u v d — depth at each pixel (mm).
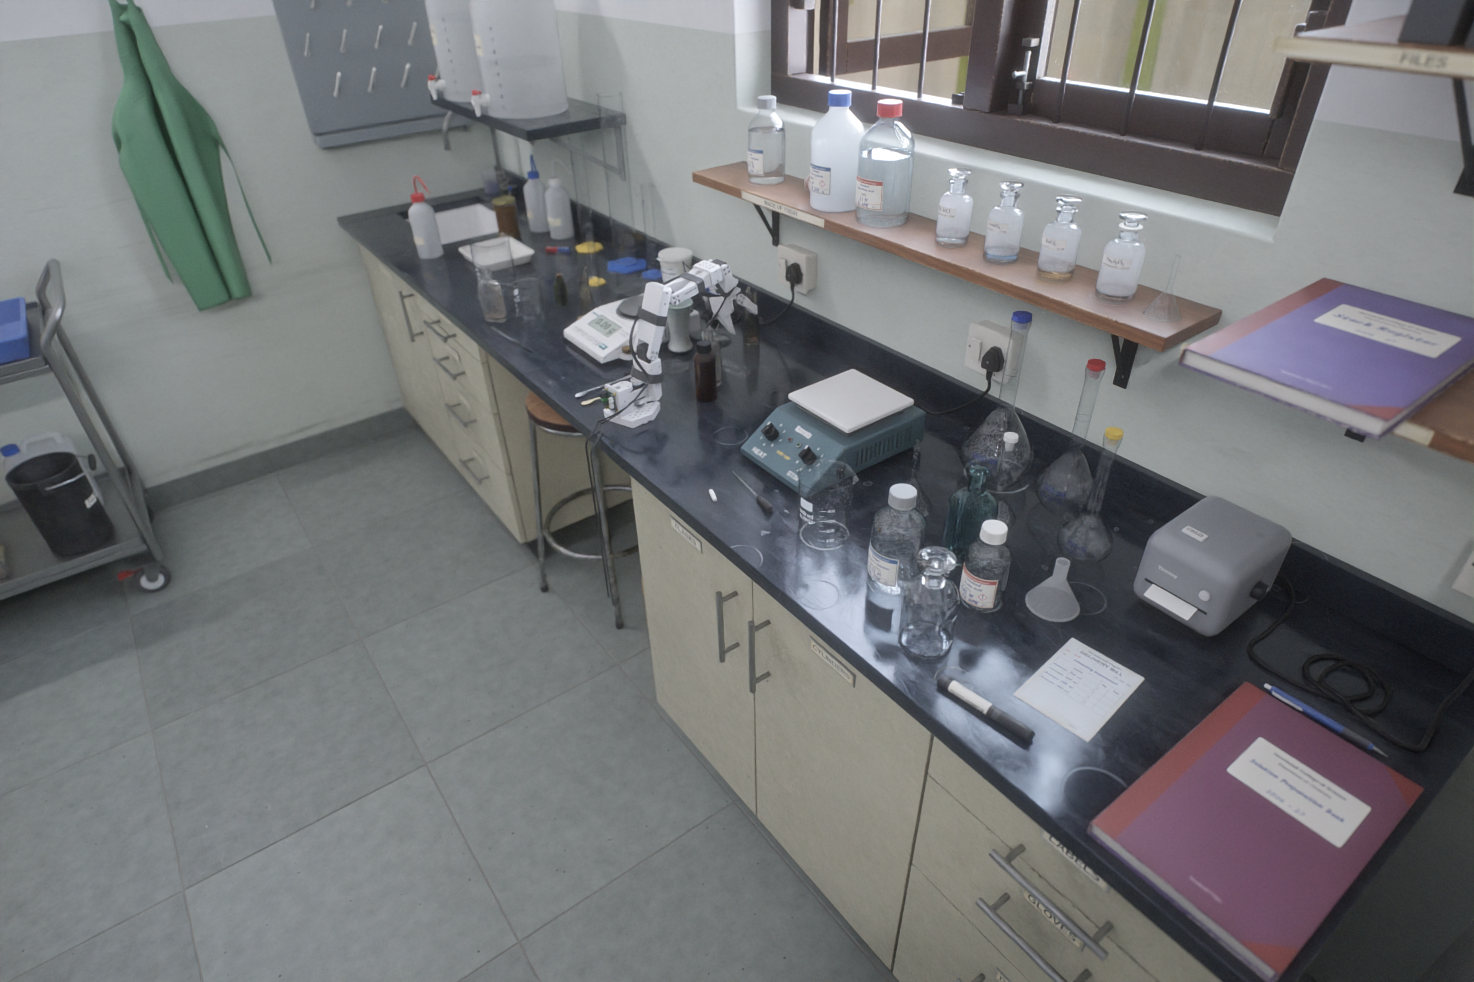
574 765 2068
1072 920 993
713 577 1551
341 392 3216
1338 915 839
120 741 2161
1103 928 984
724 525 1400
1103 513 1398
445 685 2293
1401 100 942
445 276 2395
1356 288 1033
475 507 2974
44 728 2202
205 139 2584
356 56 2729
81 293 2589
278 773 2069
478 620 2500
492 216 3009
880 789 1328
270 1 2539
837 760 1413
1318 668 1107
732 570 1475
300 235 2884
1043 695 1083
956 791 1156
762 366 1874
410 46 2809
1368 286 1035
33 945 1728
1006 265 1352
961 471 1511
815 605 1235
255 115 2650
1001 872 1138
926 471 1515
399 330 2942
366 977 1663
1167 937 921
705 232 2192
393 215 2900
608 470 2704
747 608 1482
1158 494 1362
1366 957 1375
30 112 2329
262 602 2591
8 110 2300
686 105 2057
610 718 2185
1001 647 1156
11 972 1683
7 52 2246
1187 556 1115
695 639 1734
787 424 1531
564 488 2631
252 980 1662
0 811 1995
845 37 1887
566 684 2285
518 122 2231
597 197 2609
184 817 1972
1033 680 1104
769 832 1904
